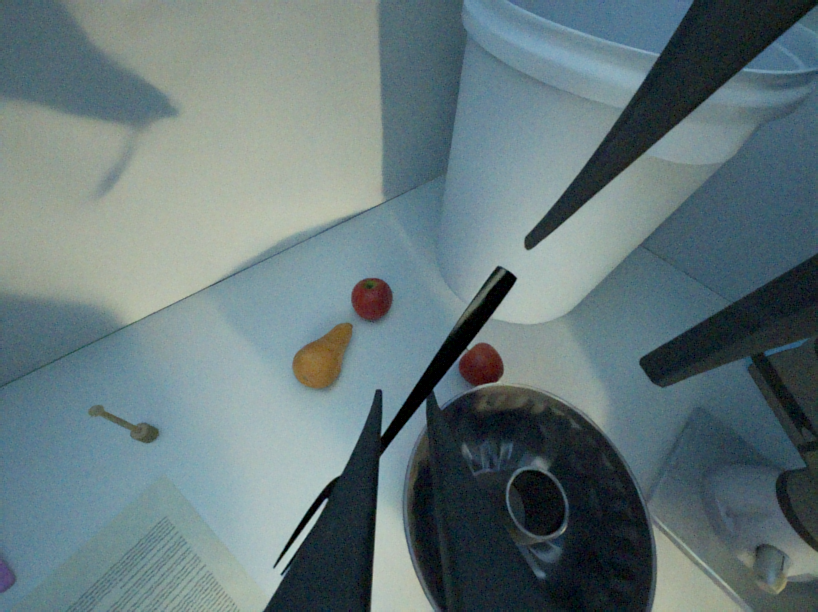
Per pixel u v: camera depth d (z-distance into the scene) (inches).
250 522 15.36
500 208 16.20
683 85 3.51
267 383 19.10
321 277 23.83
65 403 17.45
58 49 11.54
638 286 26.43
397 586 14.58
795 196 20.90
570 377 21.24
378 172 26.26
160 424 17.33
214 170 17.72
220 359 19.64
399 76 21.70
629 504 13.77
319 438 17.71
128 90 13.42
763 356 15.29
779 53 14.13
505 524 12.38
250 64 15.66
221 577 14.14
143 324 20.42
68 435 16.63
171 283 20.40
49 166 13.32
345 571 3.90
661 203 14.17
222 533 15.03
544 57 10.78
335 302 22.73
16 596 13.26
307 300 22.60
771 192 21.60
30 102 11.89
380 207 28.78
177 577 14.03
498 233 17.31
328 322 21.78
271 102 17.41
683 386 21.68
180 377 18.81
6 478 15.39
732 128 10.78
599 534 14.51
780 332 3.90
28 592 13.36
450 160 19.02
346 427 18.16
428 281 24.60
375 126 23.06
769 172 21.20
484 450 17.92
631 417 20.11
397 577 14.76
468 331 6.98
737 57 3.32
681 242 26.90
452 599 3.87
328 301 22.72
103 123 13.56
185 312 21.17
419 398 6.93
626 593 12.24
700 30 3.35
